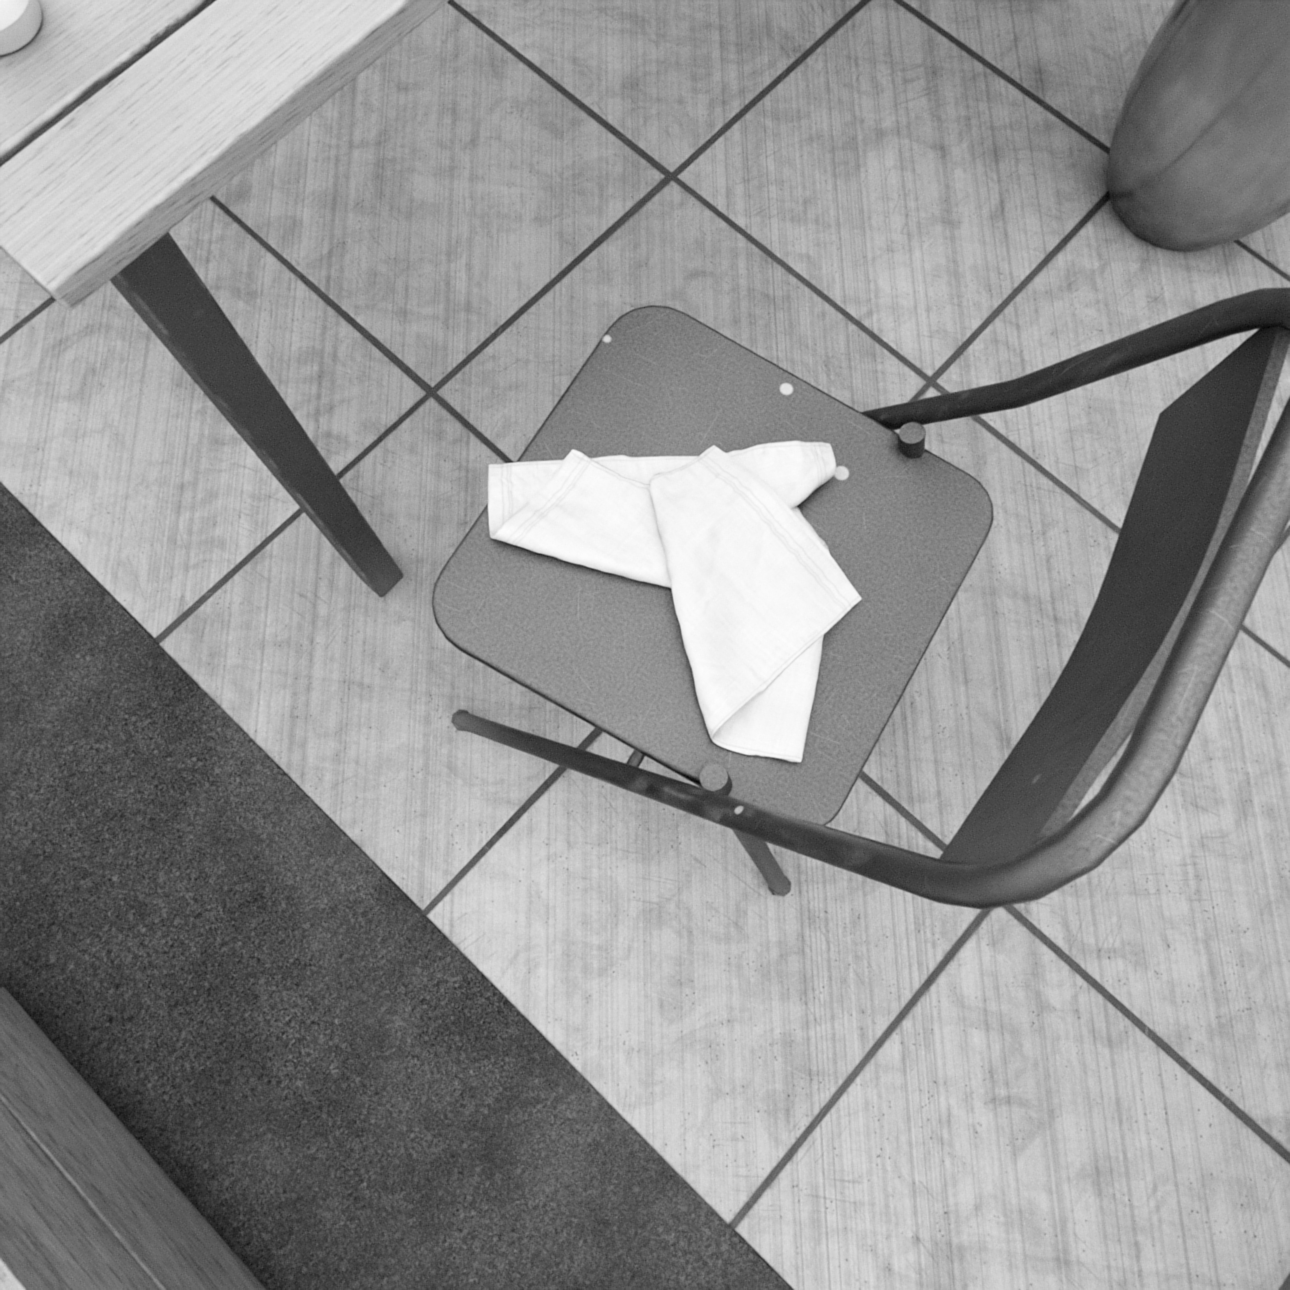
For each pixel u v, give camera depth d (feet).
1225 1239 3.471
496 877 3.748
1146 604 1.668
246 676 3.937
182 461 4.177
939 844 3.815
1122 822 1.291
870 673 2.443
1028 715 3.950
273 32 1.774
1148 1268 3.443
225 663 3.949
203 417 4.231
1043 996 3.670
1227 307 1.744
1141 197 4.235
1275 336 1.646
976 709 3.953
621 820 3.811
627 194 4.564
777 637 2.432
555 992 3.643
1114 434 4.281
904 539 2.538
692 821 3.814
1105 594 1.895
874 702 2.424
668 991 3.651
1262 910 3.762
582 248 4.485
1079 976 3.694
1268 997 3.680
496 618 2.464
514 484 2.545
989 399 2.316
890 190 4.590
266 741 3.871
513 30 4.799
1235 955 3.718
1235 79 3.544
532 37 4.790
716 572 2.451
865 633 2.470
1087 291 4.465
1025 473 4.223
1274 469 1.415
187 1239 3.254
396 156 4.595
